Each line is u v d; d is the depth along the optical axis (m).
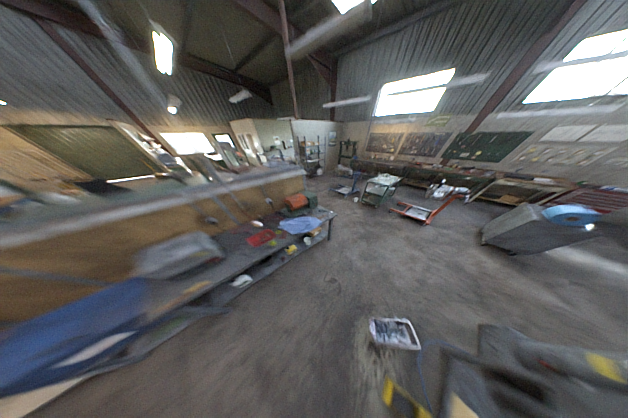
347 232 2.450
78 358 0.729
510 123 2.673
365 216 2.900
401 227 2.554
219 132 6.405
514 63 2.318
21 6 2.911
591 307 1.377
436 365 1.053
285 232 1.385
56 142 4.176
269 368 1.052
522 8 2.040
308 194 1.693
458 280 1.643
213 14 3.107
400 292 1.531
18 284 0.751
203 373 1.035
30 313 0.850
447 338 1.188
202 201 1.129
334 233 2.432
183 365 1.074
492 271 1.740
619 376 0.606
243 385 0.983
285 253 1.825
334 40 3.516
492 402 0.847
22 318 0.840
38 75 3.416
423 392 0.946
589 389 0.510
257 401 0.924
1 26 2.927
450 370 0.962
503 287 1.563
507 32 2.210
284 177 1.547
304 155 4.725
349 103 3.190
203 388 0.974
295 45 1.866
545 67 1.491
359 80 3.948
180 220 1.104
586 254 1.951
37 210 0.758
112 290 0.916
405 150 4.186
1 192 2.409
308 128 4.188
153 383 0.997
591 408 0.483
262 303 1.453
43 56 3.329
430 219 2.508
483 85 2.642
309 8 2.623
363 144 5.022
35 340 0.697
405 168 4.516
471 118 2.964
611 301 1.421
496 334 1.071
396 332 1.210
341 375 1.017
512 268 1.773
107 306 0.831
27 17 3.021
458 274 1.711
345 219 2.812
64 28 3.308
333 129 4.902
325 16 2.893
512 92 2.471
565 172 2.583
